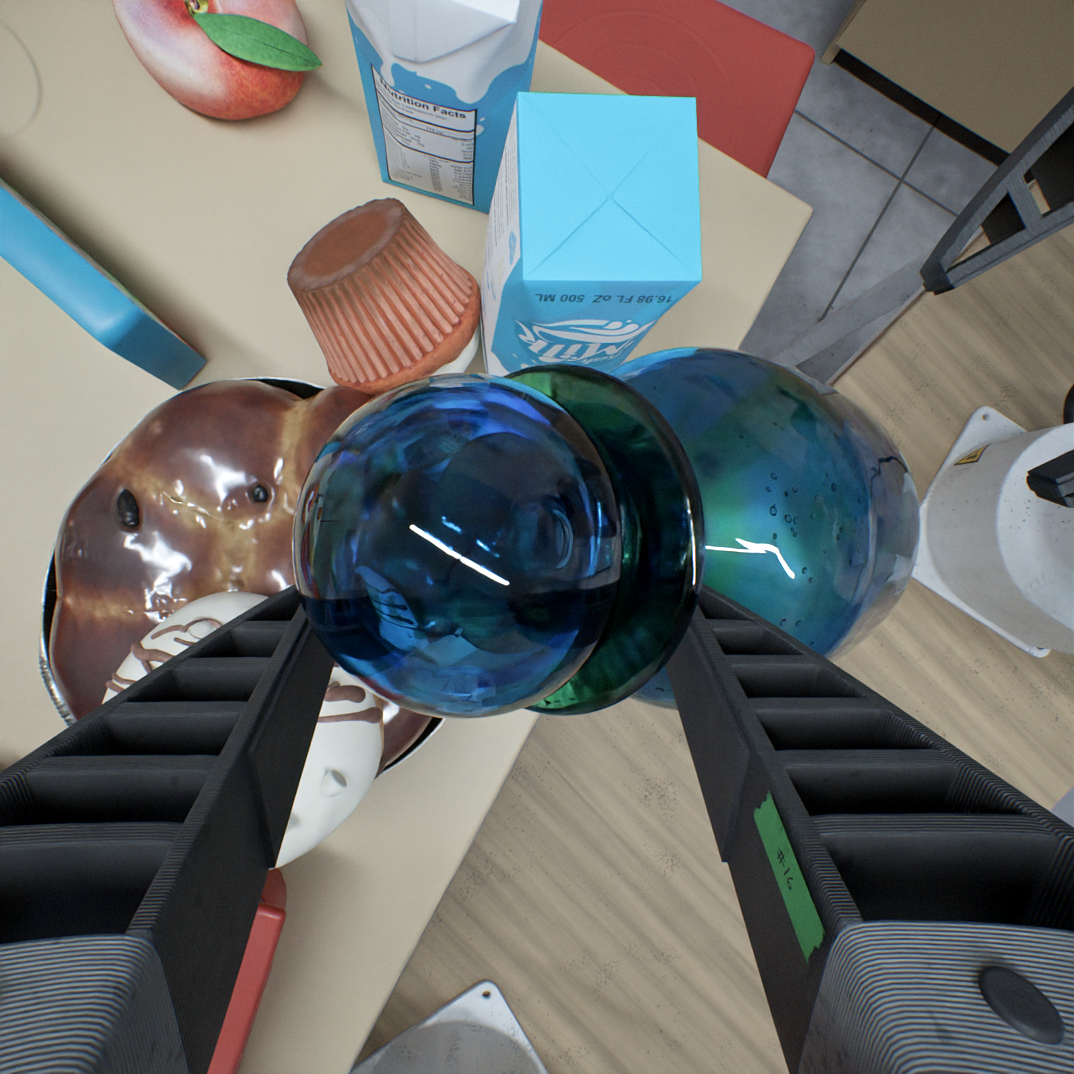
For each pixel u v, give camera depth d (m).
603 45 0.679
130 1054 0.061
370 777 0.262
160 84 0.333
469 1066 0.439
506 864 0.492
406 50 0.247
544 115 0.213
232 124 0.354
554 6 0.676
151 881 0.076
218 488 0.285
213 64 0.317
